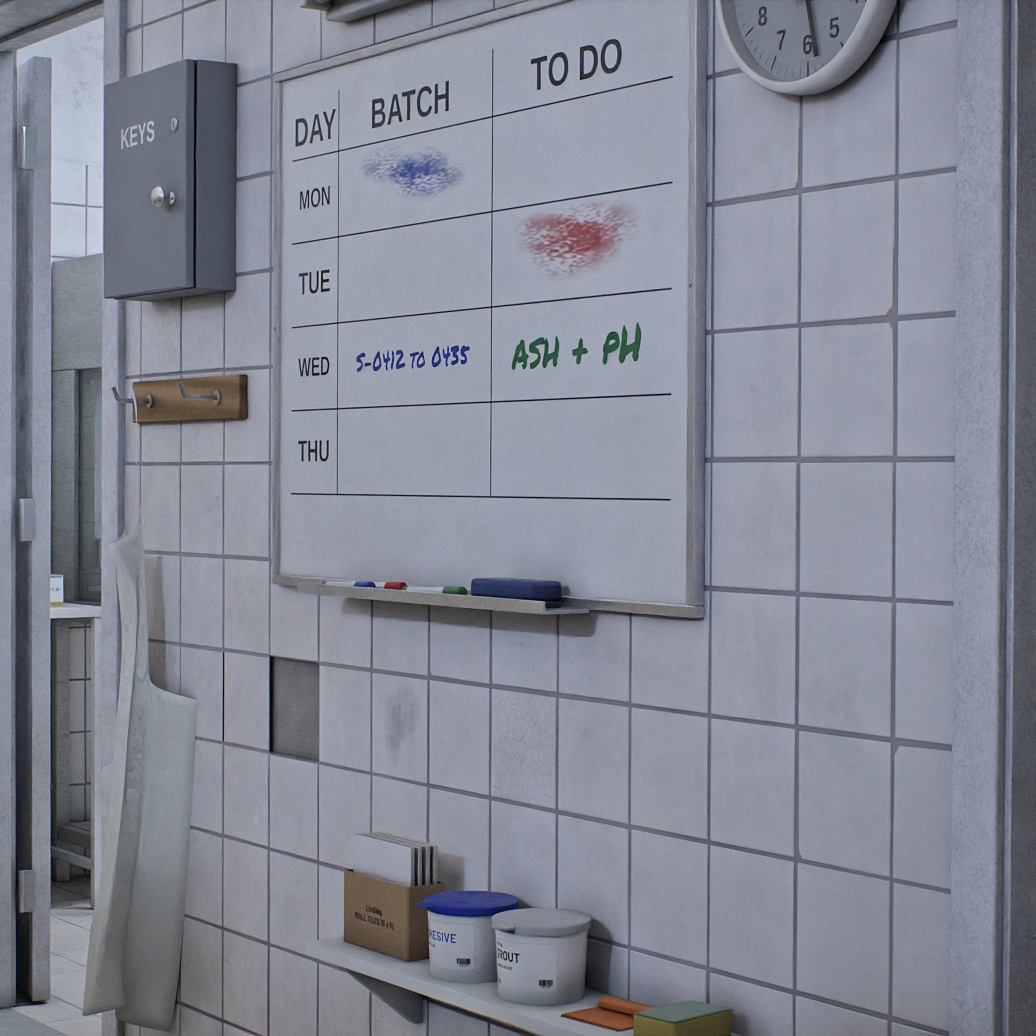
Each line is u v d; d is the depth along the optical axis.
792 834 2.536
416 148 3.136
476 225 3.017
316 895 3.392
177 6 3.747
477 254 3.016
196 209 3.544
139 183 3.663
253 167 3.537
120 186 3.720
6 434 4.813
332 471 3.323
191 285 3.541
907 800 2.390
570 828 2.874
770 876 2.566
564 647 2.882
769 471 2.564
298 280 3.402
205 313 3.670
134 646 3.757
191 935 3.722
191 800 3.719
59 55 6.375
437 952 2.887
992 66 2.266
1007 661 2.273
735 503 2.612
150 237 3.631
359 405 3.261
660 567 2.706
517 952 2.753
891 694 2.411
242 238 3.568
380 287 3.213
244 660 3.570
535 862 2.936
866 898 2.441
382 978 2.960
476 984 2.863
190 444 3.715
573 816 2.871
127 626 3.784
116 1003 3.717
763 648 2.575
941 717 2.350
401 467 3.171
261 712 3.526
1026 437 2.275
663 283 2.698
